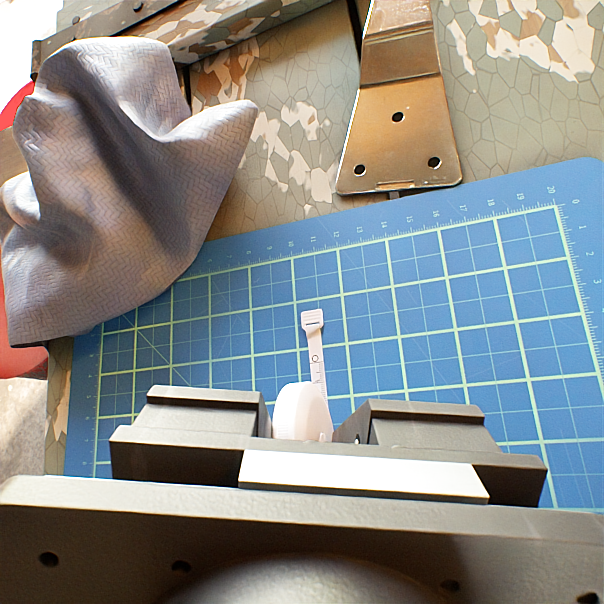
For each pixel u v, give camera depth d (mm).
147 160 223
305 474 72
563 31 216
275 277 236
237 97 280
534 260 193
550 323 185
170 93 241
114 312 242
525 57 219
